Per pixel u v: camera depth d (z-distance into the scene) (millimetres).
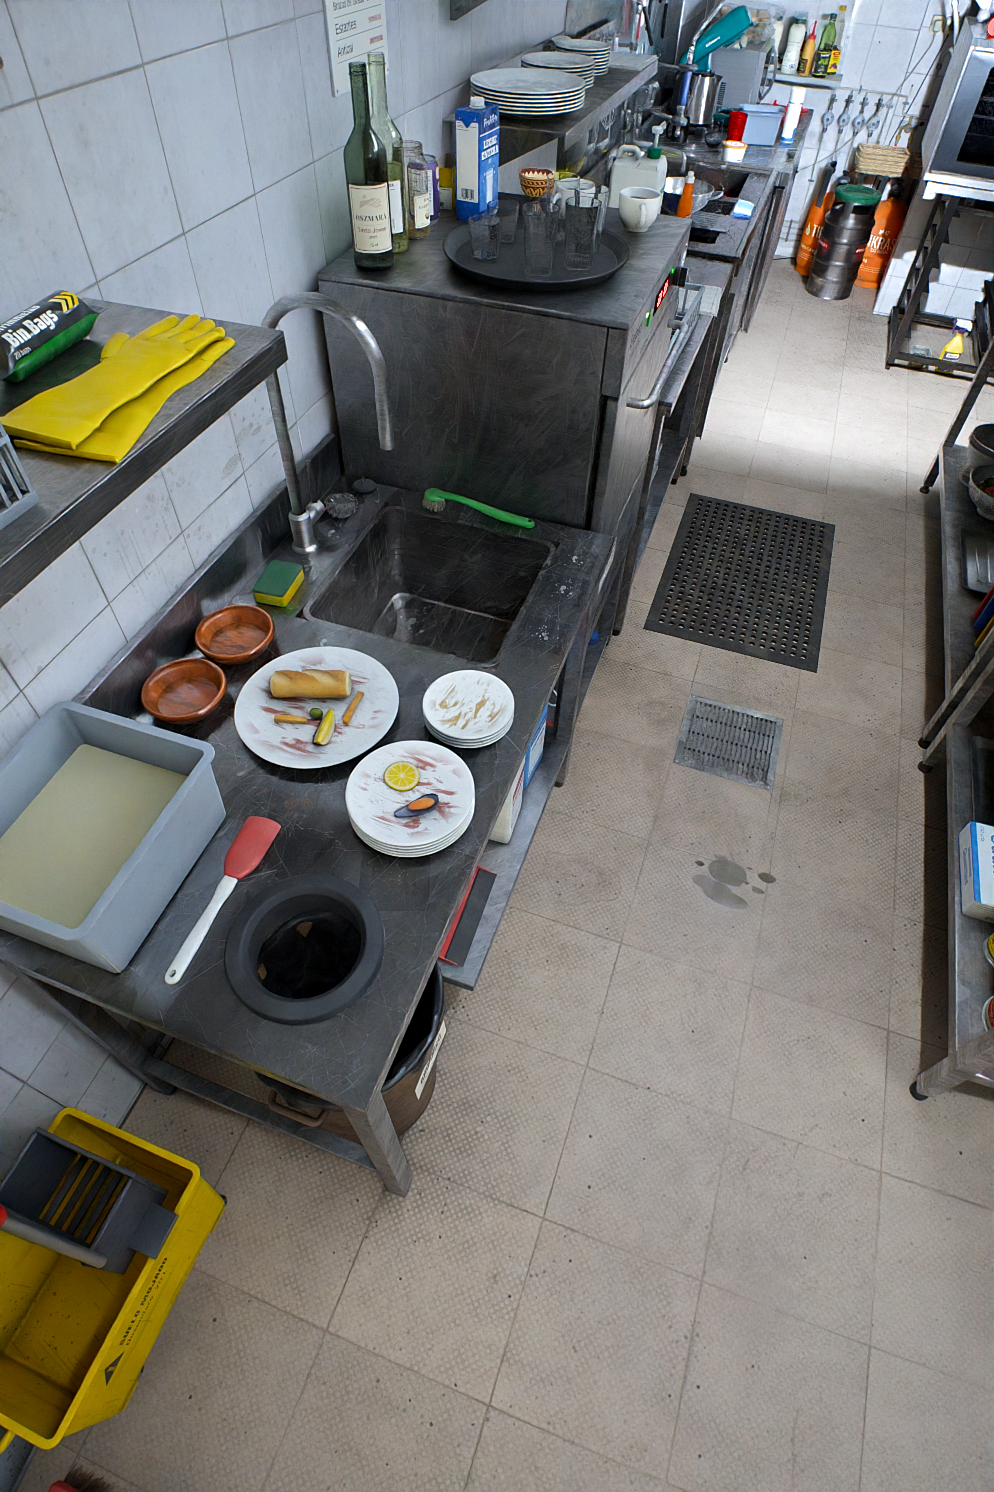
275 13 1153
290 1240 1531
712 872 2082
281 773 1208
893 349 3905
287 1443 1332
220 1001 980
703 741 2370
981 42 2951
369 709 1284
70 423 740
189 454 1275
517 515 1621
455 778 1155
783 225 4882
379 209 1337
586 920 1988
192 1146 1635
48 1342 1351
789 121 3593
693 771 2297
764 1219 1570
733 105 3915
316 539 1573
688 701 2474
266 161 1239
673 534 3031
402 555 1753
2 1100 1270
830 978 1900
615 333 1311
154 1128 1655
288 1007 962
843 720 2437
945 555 2642
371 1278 1494
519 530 1615
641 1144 1657
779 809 2218
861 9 4006
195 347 849
